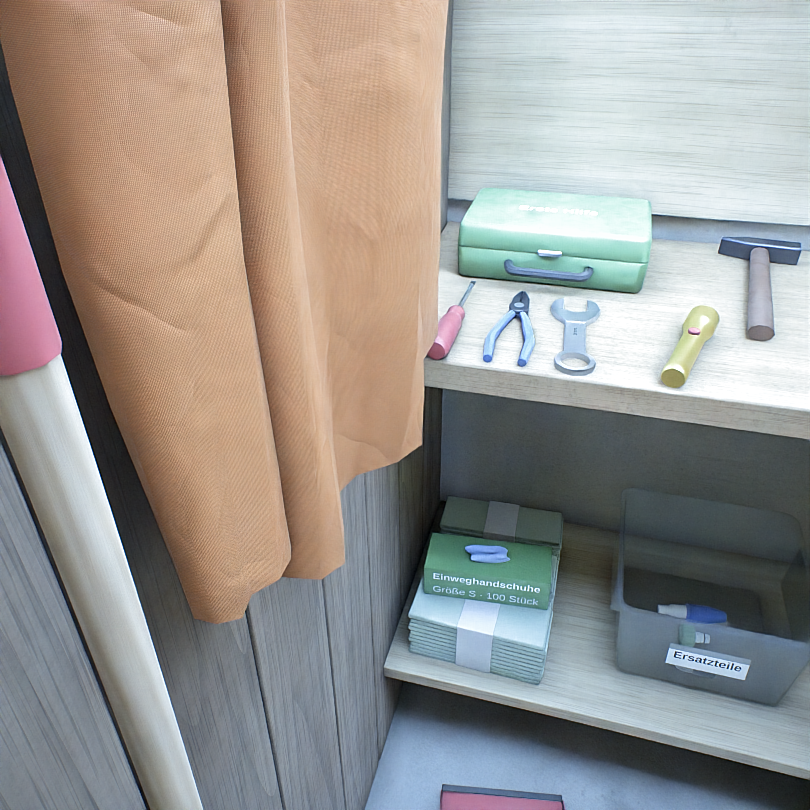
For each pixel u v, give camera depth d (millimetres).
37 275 214
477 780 1310
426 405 1282
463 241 1007
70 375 369
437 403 1385
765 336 874
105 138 258
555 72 1055
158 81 259
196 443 332
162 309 295
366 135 386
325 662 894
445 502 1585
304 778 880
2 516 339
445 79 1066
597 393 815
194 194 285
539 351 863
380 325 460
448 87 1092
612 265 971
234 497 368
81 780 432
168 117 265
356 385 478
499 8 1030
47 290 345
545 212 1027
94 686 430
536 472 1490
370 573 1058
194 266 297
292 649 766
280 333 354
